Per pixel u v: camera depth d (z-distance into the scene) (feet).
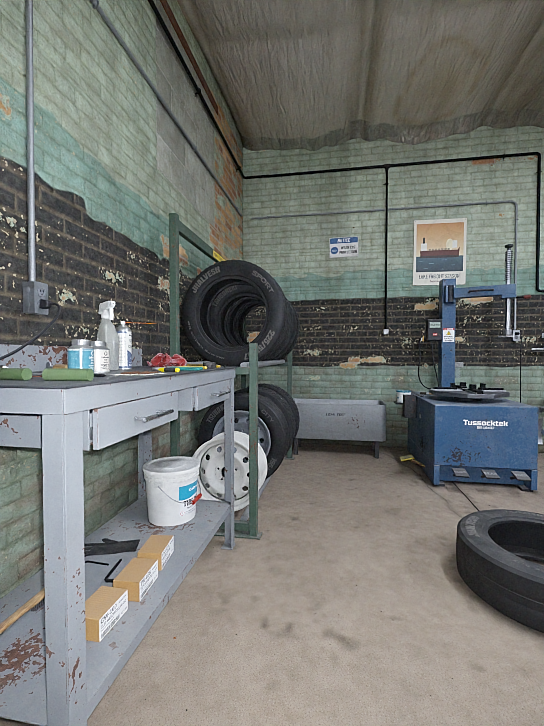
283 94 10.113
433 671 3.559
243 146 12.978
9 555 3.797
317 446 12.398
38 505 4.166
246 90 10.181
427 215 11.976
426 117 11.165
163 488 5.029
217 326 8.616
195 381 4.251
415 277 12.061
